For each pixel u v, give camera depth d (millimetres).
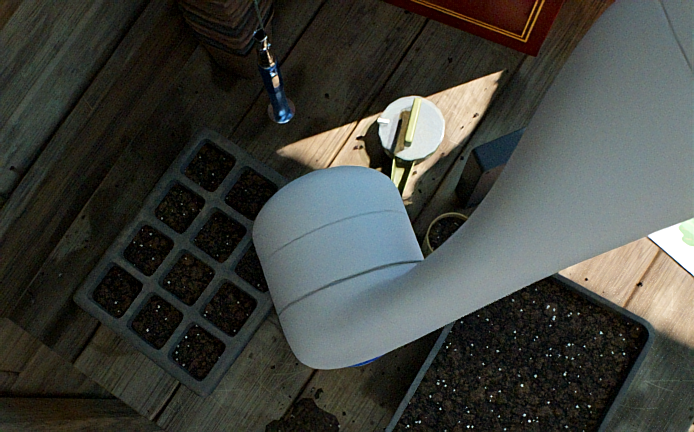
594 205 229
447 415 582
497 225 252
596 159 219
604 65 214
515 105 661
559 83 234
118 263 623
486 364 585
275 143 680
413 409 585
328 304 313
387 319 297
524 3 594
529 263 259
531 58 666
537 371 580
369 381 635
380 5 691
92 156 649
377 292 301
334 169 326
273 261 335
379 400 631
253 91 691
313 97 684
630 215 229
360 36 688
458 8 642
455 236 276
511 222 247
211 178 634
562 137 226
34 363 858
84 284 624
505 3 605
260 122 684
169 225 632
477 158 543
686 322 612
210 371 600
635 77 205
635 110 207
